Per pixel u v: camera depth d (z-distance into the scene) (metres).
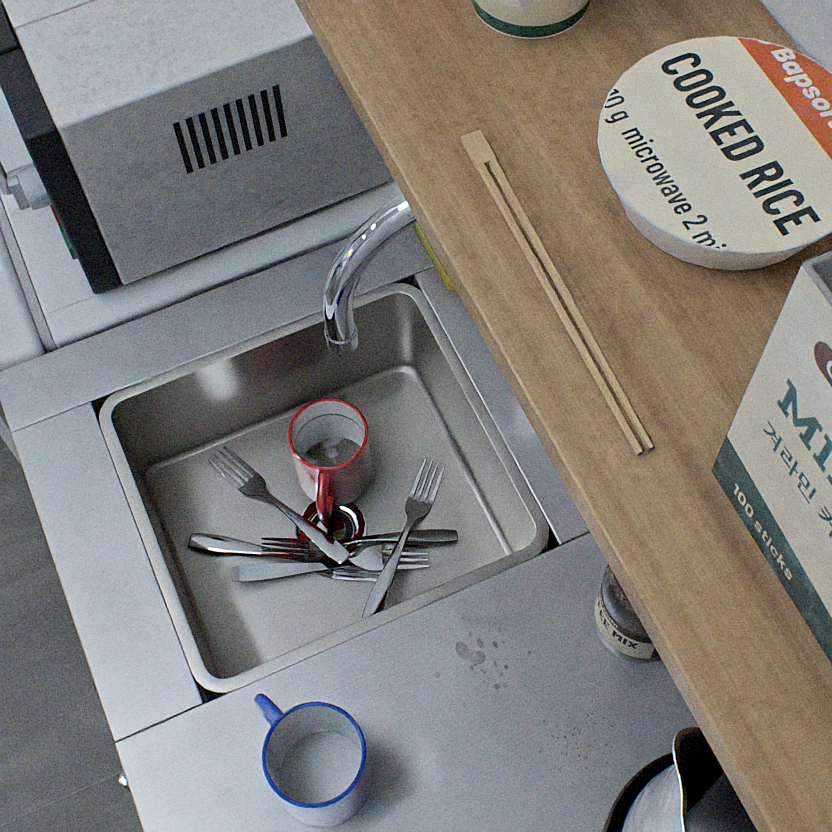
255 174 1.219
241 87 1.113
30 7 1.121
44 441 1.181
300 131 1.196
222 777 1.032
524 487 1.147
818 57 0.691
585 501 0.577
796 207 0.605
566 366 0.609
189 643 1.086
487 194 0.659
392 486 1.312
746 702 0.531
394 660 1.074
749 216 0.603
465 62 0.702
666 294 0.627
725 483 0.570
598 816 1.010
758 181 0.613
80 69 1.085
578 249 0.641
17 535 2.067
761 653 0.540
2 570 2.039
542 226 0.648
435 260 1.246
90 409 1.196
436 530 1.278
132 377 1.211
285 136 1.192
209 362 1.217
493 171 0.662
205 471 1.326
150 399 1.221
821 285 0.426
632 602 0.567
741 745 0.522
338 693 1.062
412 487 1.309
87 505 1.149
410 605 1.097
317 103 1.174
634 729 1.041
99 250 1.209
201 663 1.078
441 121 0.682
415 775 1.029
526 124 0.680
